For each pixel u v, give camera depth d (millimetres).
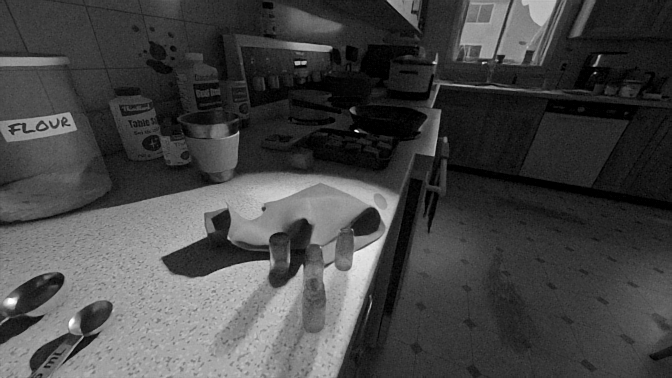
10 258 291
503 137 2574
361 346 923
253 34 910
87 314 228
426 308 1311
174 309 244
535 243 1832
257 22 916
